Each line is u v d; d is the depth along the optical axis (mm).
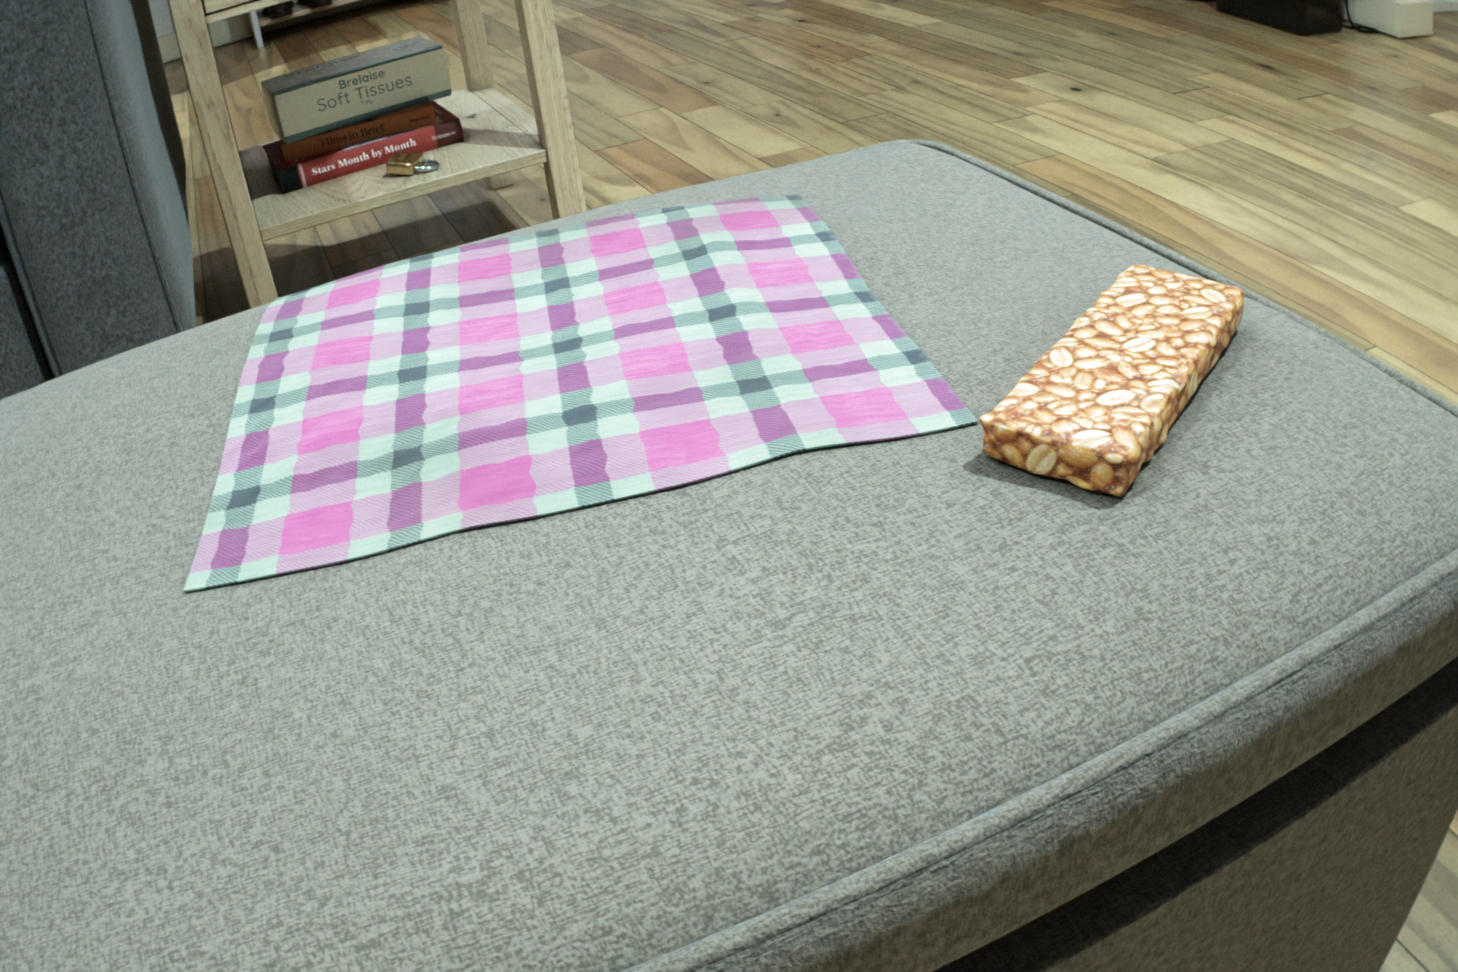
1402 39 2238
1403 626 282
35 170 928
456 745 271
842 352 400
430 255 516
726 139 1904
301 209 1378
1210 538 298
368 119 1474
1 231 1053
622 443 364
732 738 262
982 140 1777
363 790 261
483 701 282
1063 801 252
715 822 246
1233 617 279
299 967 222
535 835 246
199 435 410
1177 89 1939
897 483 330
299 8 3368
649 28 2705
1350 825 324
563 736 269
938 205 521
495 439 375
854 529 316
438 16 3245
